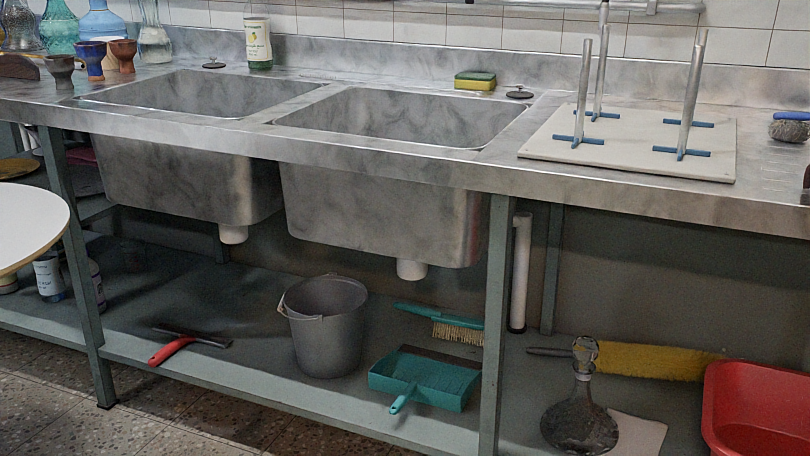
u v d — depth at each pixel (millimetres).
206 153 1556
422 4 1799
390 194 1404
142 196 1696
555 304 1928
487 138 1689
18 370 2145
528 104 1627
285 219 2255
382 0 1838
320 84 1816
